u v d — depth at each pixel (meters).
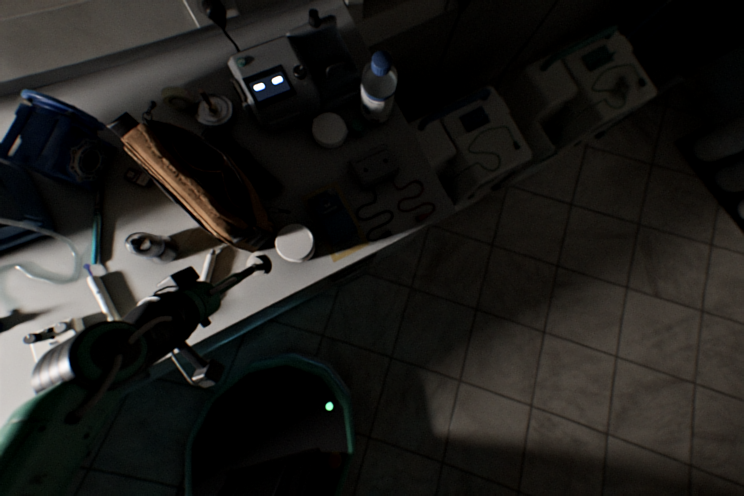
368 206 0.857
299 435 1.348
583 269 1.824
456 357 1.691
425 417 1.633
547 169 1.908
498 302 1.757
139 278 0.785
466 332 1.716
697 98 2.020
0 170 0.745
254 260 0.643
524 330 1.743
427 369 1.671
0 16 0.653
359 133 0.869
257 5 0.811
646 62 1.778
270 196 0.825
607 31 1.296
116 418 1.540
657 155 1.969
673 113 2.020
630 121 1.994
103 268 0.783
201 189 0.657
